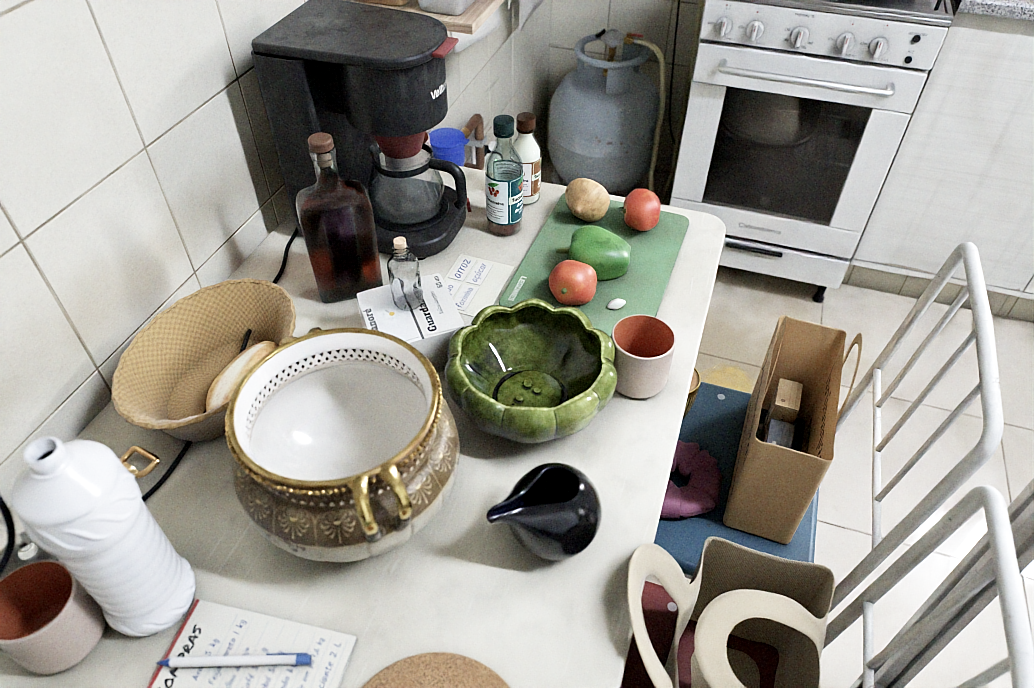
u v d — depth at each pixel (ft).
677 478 3.999
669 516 3.766
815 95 5.764
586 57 7.116
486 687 2.254
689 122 6.250
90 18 2.619
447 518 2.697
